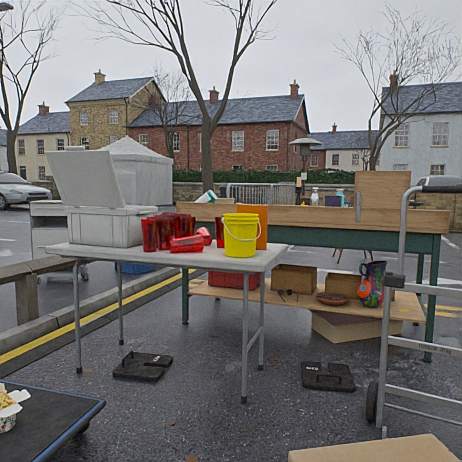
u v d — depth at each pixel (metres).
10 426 1.462
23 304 2.727
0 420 1.428
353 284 2.770
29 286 2.715
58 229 3.933
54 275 3.986
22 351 2.328
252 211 2.008
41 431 1.453
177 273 4.476
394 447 1.210
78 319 2.131
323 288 3.055
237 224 1.770
